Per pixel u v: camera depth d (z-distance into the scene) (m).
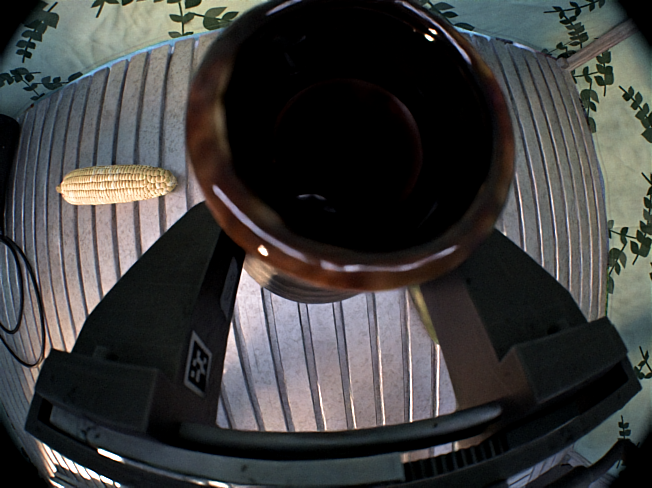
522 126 0.346
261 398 0.308
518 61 0.350
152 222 0.299
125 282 0.066
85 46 0.231
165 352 0.051
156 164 0.300
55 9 0.133
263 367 0.309
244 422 0.305
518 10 0.263
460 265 0.071
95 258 0.293
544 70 0.356
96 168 0.255
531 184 0.353
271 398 0.309
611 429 0.273
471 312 0.061
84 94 0.286
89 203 0.265
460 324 0.067
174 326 0.056
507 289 0.063
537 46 0.343
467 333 0.062
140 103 0.303
